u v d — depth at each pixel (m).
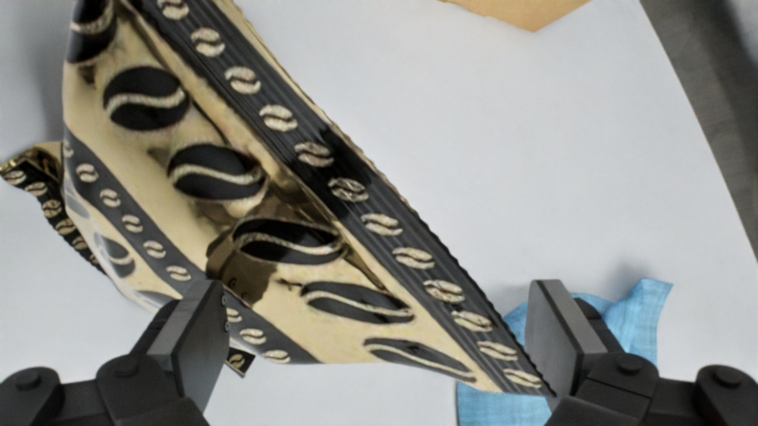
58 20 0.233
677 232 0.471
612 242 0.415
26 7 0.226
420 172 0.327
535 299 0.140
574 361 0.110
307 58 0.300
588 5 0.456
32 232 0.215
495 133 0.366
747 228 0.667
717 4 0.563
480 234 0.344
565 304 0.128
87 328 0.221
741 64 0.577
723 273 0.509
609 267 0.408
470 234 0.340
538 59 0.405
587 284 0.391
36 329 0.210
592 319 0.130
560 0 0.360
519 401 0.294
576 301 0.138
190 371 0.117
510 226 0.359
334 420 0.273
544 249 0.373
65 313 0.217
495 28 0.385
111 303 0.228
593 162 0.419
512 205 0.363
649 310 0.417
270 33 0.290
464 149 0.349
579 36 0.439
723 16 0.565
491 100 0.370
